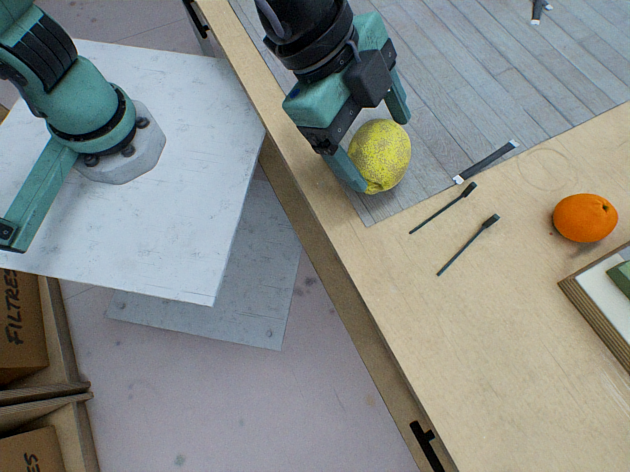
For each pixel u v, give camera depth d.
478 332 0.346
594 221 0.344
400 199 0.402
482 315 0.352
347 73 0.262
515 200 0.404
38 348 0.967
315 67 0.255
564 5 0.533
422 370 0.332
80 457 0.895
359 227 0.391
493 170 0.420
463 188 0.410
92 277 0.528
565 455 0.305
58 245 0.548
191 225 0.562
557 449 0.307
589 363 0.334
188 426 1.009
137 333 1.111
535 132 0.439
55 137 0.510
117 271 0.532
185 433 1.002
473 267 0.372
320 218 0.395
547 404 0.321
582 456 0.305
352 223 0.393
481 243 0.383
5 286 0.941
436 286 0.364
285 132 0.443
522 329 0.347
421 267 0.372
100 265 0.535
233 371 1.067
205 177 0.597
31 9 0.388
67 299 1.154
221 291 1.151
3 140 0.628
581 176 0.416
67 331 1.104
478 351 0.339
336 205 0.402
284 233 1.232
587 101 0.459
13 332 0.906
